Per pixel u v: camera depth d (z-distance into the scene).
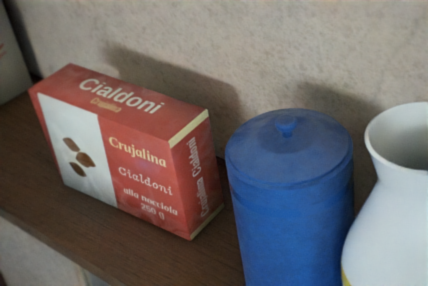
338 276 0.625
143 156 0.693
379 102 0.633
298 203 0.554
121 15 0.810
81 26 0.877
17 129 0.923
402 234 0.498
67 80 0.753
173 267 0.713
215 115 0.803
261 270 0.617
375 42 0.598
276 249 0.589
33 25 0.950
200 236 0.743
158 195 0.720
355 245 0.537
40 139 0.902
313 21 0.629
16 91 0.978
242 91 0.748
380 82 0.619
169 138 0.660
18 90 0.980
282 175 0.548
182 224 0.726
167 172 0.685
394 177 0.470
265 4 0.655
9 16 0.977
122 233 0.758
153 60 0.820
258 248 0.600
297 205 0.555
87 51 0.901
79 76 0.757
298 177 0.546
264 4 0.656
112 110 0.703
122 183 0.748
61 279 1.465
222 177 0.813
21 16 0.956
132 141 0.689
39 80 1.010
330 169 0.552
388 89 0.618
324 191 0.555
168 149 0.661
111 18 0.826
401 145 0.522
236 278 0.694
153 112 0.694
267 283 0.624
